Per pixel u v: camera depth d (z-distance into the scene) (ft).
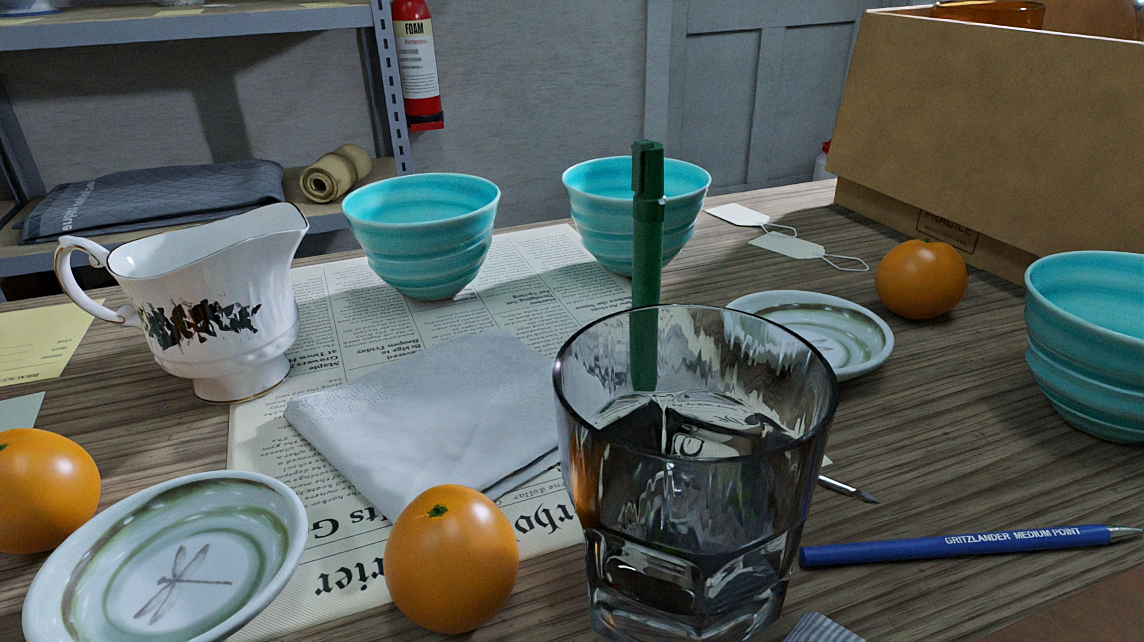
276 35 6.023
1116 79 1.307
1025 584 0.887
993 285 1.611
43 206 5.256
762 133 8.442
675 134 8.072
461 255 1.509
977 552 0.918
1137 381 0.987
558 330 1.485
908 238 1.863
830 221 1.985
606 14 6.846
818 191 2.210
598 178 1.778
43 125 5.779
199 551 0.937
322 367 1.384
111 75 5.773
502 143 7.100
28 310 1.639
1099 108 1.339
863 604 0.868
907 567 0.916
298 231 1.172
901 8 1.889
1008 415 1.189
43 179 5.954
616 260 1.627
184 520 0.977
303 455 1.150
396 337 1.480
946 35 1.624
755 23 7.767
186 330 1.159
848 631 0.799
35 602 0.815
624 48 7.058
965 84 1.593
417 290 1.550
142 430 1.223
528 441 1.128
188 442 1.190
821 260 1.757
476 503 0.818
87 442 1.198
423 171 6.970
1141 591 0.861
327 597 0.900
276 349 1.253
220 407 1.277
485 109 6.888
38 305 1.664
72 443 0.988
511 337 1.451
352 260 1.840
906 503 1.017
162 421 1.244
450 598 0.763
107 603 0.867
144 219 5.198
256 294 1.186
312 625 0.864
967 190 1.616
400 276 1.508
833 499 1.028
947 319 1.480
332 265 1.816
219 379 1.258
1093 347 1.004
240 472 0.997
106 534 0.930
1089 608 0.843
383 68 5.002
